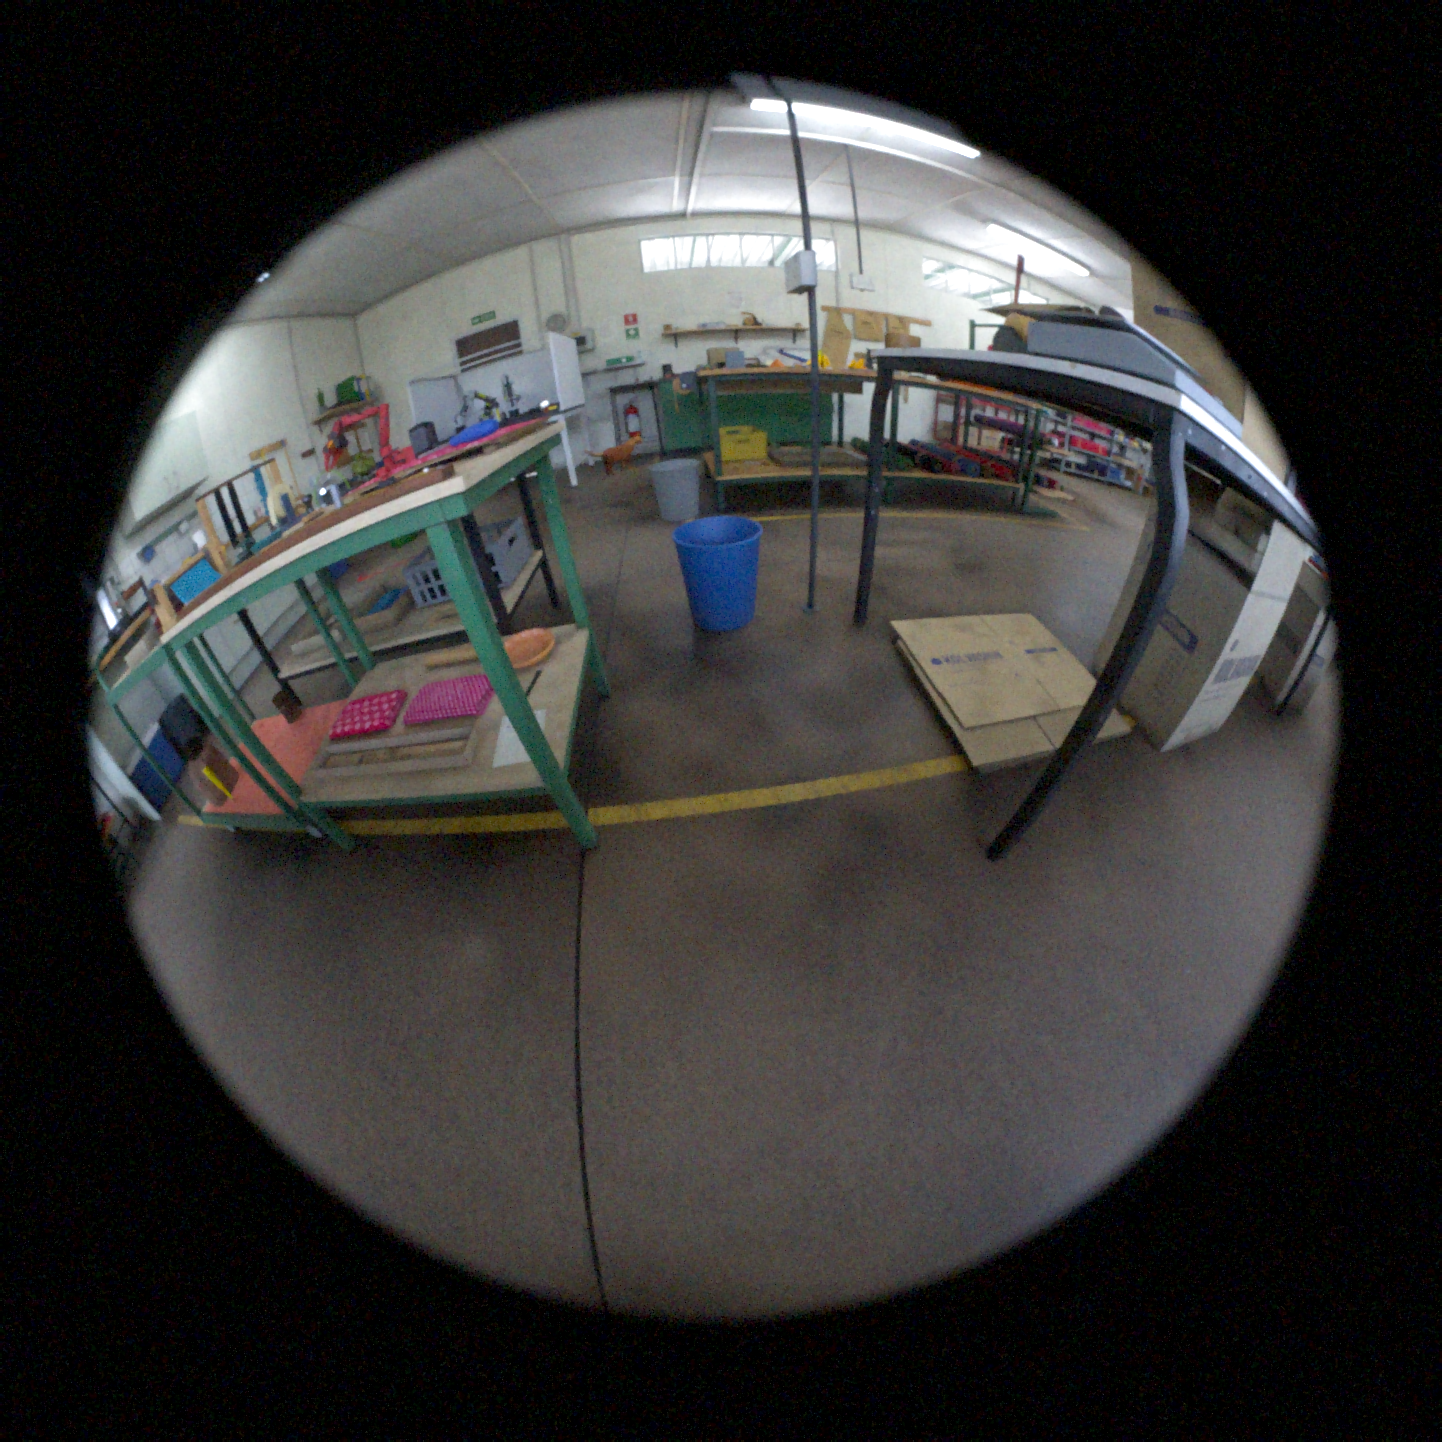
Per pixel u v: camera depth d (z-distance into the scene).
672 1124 0.503
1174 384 0.208
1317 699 0.842
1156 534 0.326
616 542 2.300
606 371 3.785
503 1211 0.323
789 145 1.105
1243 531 0.964
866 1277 0.207
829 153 1.155
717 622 1.511
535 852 0.935
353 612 1.331
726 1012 0.661
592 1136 0.479
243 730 0.586
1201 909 0.543
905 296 3.212
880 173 1.328
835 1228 0.314
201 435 1.128
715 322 3.379
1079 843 0.794
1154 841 0.732
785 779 1.047
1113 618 1.096
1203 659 0.713
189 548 1.356
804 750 1.110
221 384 1.095
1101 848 0.767
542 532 2.629
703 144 1.097
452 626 1.205
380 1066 0.511
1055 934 0.654
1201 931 0.503
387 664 1.131
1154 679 0.935
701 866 0.894
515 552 1.401
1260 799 0.664
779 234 2.746
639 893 0.854
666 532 2.341
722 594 1.420
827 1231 0.312
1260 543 0.869
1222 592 0.597
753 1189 0.399
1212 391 0.237
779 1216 0.350
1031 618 1.437
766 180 1.720
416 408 2.759
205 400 1.003
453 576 0.475
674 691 1.318
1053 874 0.756
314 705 1.179
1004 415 4.224
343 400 2.752
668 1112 0.521
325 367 2.338
